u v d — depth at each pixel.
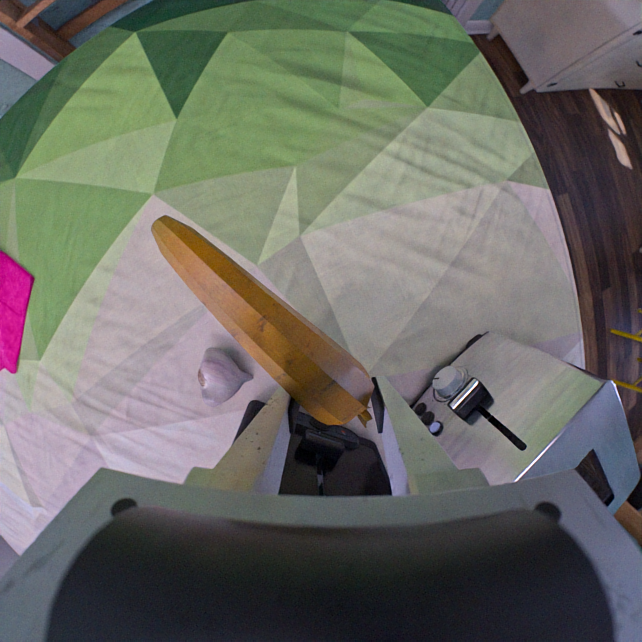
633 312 1.190
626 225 1.074
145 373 0.371
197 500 0.052
